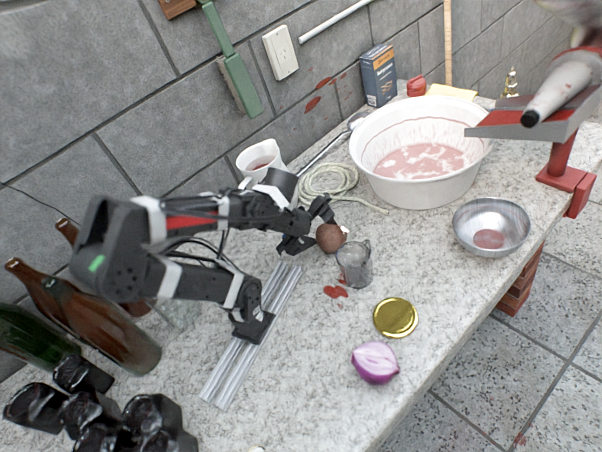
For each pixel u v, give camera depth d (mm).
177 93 852
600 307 1392
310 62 1056
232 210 597
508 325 1445
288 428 636
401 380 641
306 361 708
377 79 1163
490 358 1380
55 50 673
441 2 1310
